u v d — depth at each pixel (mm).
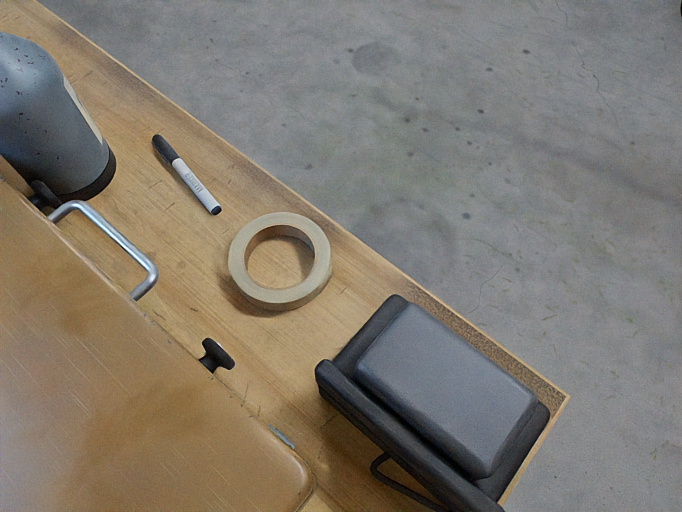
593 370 1402
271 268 540
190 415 366
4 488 343
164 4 2096
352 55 1970
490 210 1643
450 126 1807
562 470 1281
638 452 1304
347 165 1721
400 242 1584
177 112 641
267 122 1806
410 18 2074
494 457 356
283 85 1891
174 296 524
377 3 2115
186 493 342
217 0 2112
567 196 1672
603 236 1602
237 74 1914
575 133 1799
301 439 460
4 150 490
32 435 358
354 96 1869
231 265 515
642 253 1575
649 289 1518
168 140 620
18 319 398
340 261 545
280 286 531
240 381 484
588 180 1703
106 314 401
